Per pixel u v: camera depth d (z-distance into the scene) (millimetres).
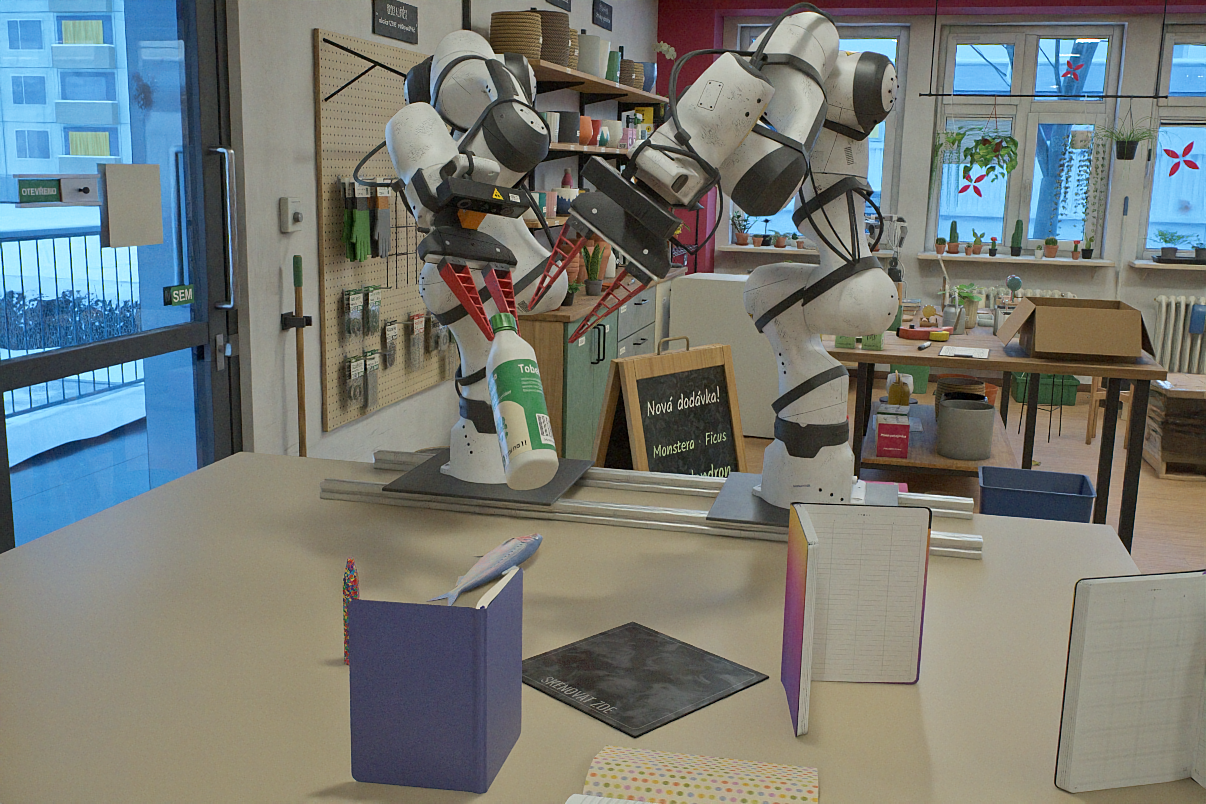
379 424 4253
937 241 8267
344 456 4000
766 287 1893
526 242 1998
